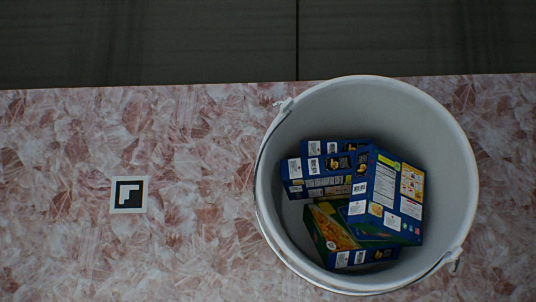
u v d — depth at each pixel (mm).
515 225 885
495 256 874
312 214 822
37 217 965
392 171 739
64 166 988
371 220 690
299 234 908
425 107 686
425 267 624
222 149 969
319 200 884
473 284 865
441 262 610
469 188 642
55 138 1005
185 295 902
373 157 722
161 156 976
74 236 948
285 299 885
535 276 859
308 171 765
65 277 929
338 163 761
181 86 1012
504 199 899
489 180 910
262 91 994
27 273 937
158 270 918
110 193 965
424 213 821
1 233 962
